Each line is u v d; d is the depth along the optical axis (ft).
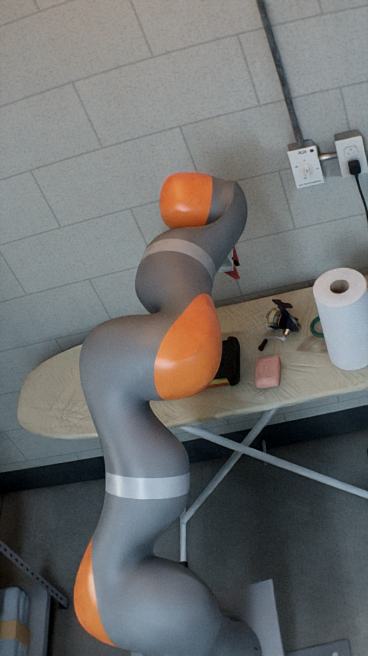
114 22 5.031
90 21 5.019
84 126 5.708
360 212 6.347
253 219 6.421
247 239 6.590
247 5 4.928
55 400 6.588
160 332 3.627
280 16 4.989
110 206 6.311
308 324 6.249
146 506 3.609
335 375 5.795
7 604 7.629
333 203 6.279
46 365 6.937
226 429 8.719
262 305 6.574
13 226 6.456
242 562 8.084
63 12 4.955
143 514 3.617
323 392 5.727
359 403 8.376
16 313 7.271
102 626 3.665
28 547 9.114
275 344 6.217
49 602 7.951
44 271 6.862
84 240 6.590
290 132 5.752
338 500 8.229
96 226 6.473
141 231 6.520
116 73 5.356
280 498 8.500
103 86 5.439
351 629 7.114
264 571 7.920
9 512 9.596
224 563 8.147
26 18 4.977
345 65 5.278
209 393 6.086
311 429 8.737
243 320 6.523
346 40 5.116
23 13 4.944
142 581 3.645
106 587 3.662
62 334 7.499
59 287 7.015
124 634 3.595
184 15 4.995
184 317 3.702
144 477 3.607
